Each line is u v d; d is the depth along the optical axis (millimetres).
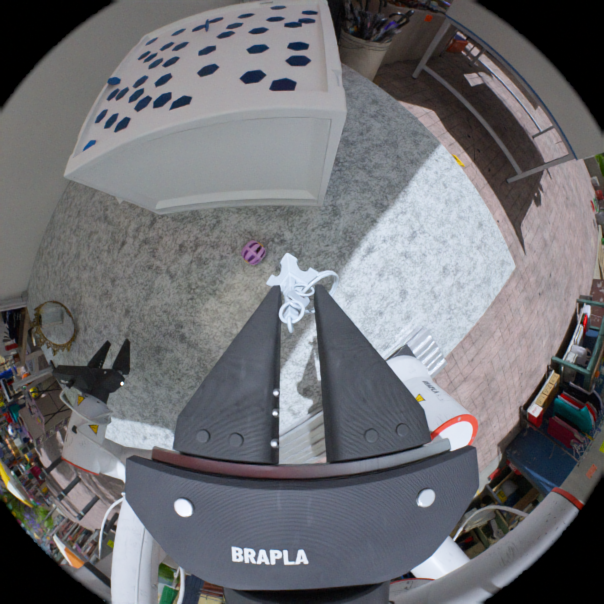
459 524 1461
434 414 237
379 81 942
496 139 838
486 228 417
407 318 453
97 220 440
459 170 401
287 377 476
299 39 131
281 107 138
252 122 169
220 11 102
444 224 423
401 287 446
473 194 407
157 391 495
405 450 57
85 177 179
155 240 446
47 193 349
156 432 516
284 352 469
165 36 117
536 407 1109
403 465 53
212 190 360
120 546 84
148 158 204
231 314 462
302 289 124
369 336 460
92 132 149
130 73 133
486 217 413
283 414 489
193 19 105
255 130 185
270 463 57
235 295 457
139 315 470
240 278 452
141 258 452
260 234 440
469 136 1030
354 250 439
